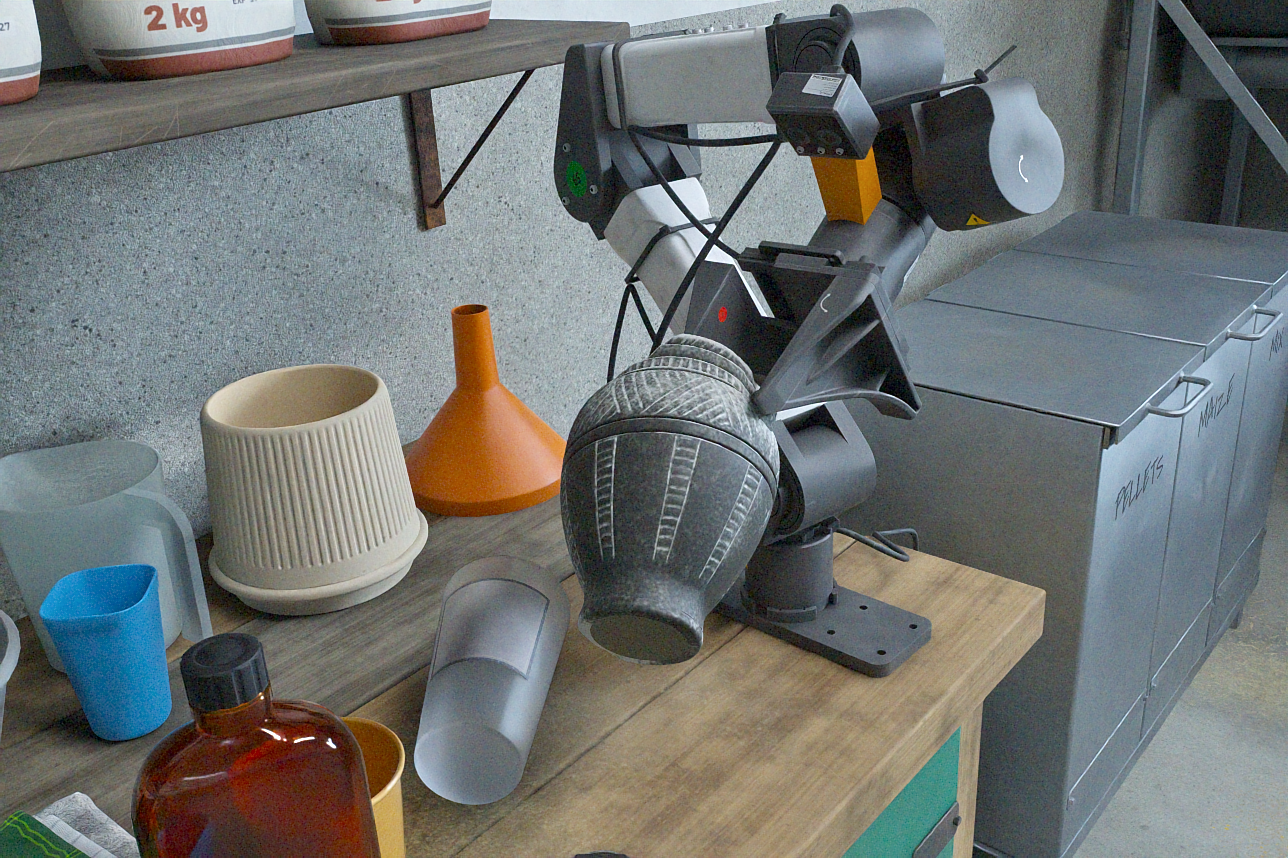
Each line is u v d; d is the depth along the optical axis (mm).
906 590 907
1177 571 1802
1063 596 1500
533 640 759
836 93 598
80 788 750
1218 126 3092
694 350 611
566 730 777
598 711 794
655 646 567
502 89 1212
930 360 1599
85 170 911
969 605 884
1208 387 1489
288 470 871
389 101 1110
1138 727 1826
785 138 706
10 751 788
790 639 851
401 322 1177
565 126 871
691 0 1404
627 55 818
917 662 823
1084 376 1520
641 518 553
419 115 1131
